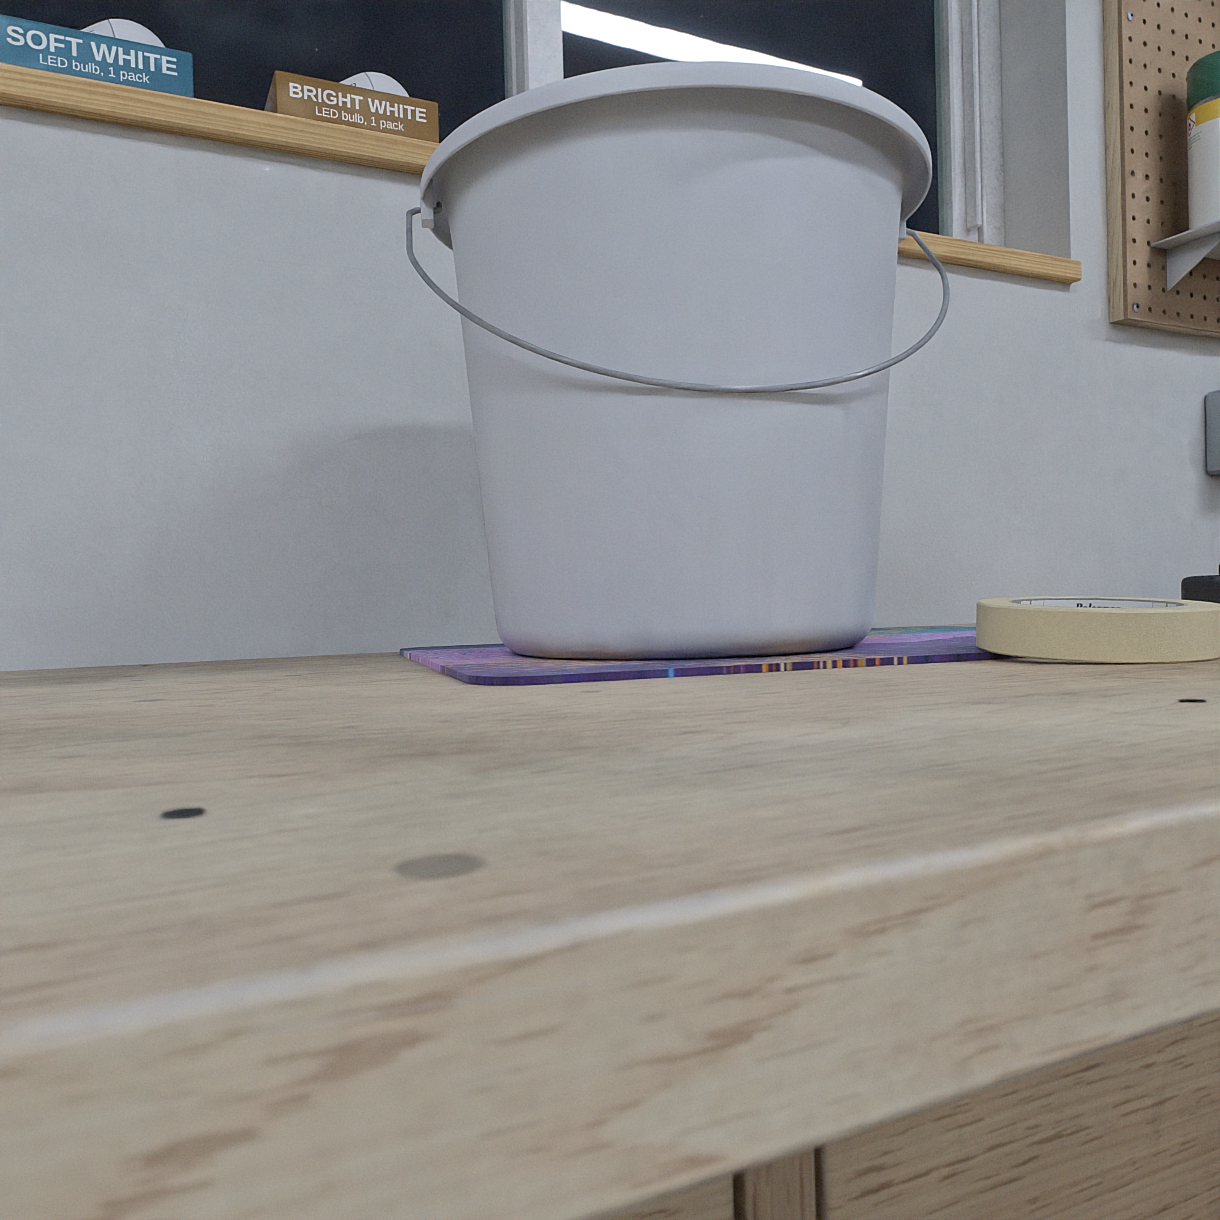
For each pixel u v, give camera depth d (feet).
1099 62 3.705
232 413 2.358
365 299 2.497
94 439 2.229
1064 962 0.477
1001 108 3.889
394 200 2.529
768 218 1.543
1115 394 3.748
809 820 0.514
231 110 2.310
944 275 1.897
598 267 1.559
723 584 1.585
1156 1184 0.860
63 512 2.202
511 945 0.353
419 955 0.340
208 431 2.334
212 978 0.317
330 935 0.355
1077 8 3.652
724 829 0.499
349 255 2.479
